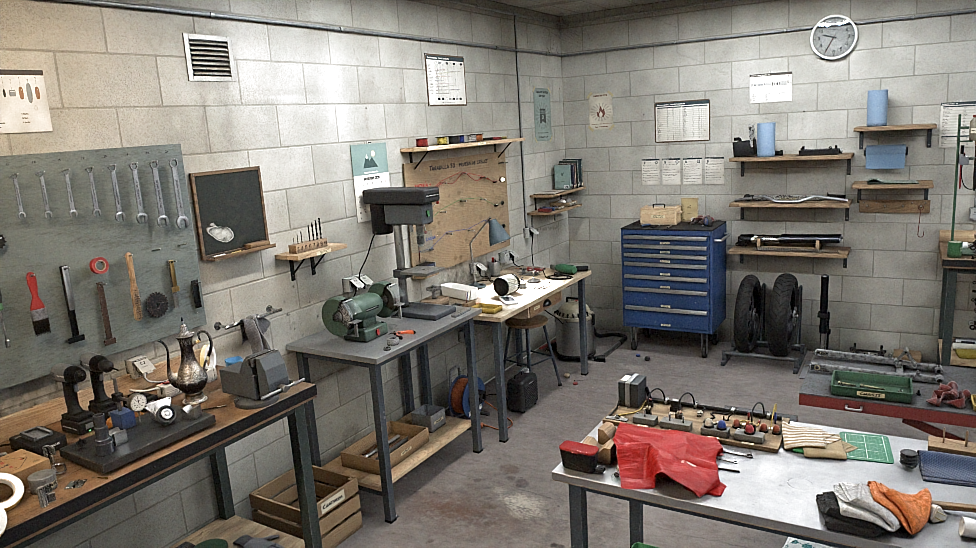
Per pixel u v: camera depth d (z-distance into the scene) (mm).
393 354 3194
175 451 2164
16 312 2310
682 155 5488
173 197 2799
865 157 4821
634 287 5384
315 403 3589
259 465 3289
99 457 2050
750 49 5068
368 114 3826
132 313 2672
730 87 5196
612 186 5847
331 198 3615
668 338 5802
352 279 3701
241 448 3193
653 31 5406
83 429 2322
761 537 3001
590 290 6152
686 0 5230
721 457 1979
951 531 1553
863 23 4640
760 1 4965
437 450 3686
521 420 4384
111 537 2666
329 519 3099
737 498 1761
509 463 3833
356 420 3868
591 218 6006
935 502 1640
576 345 5332
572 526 2018
